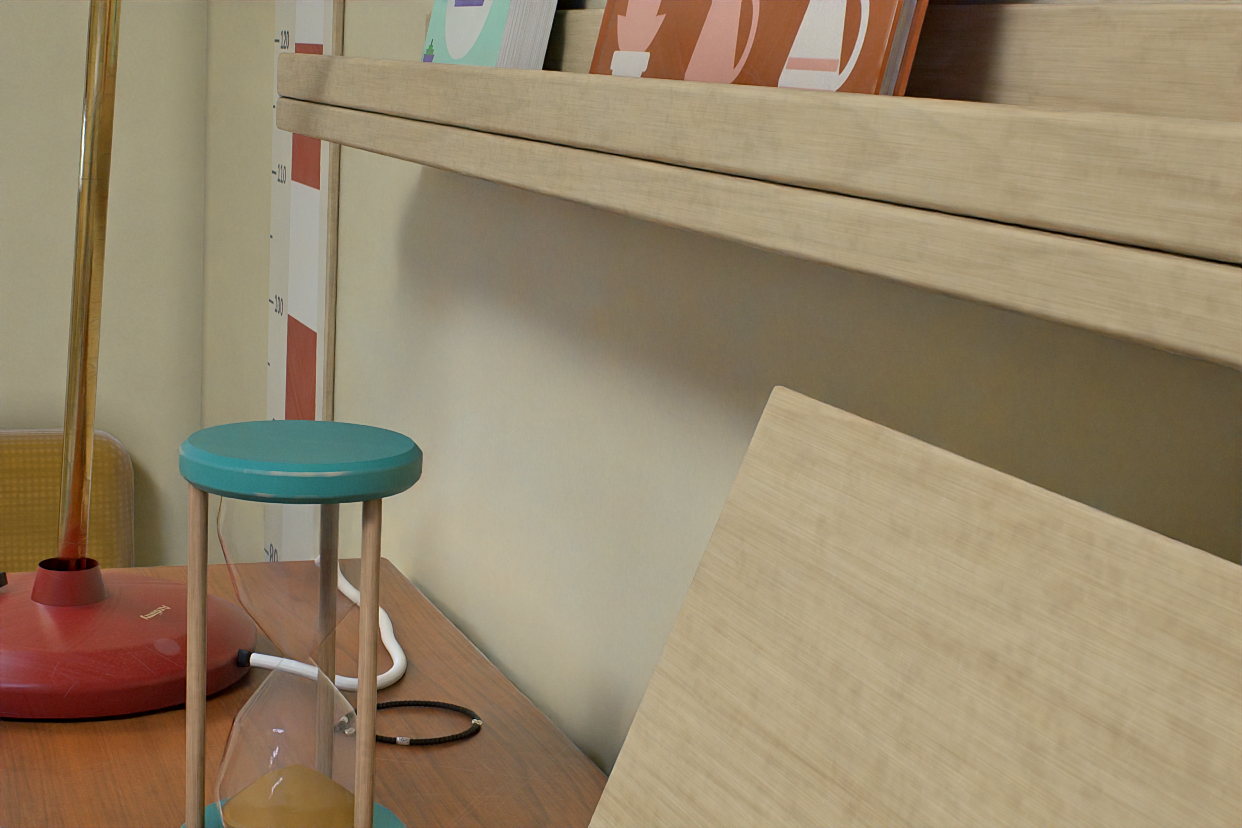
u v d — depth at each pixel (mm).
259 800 721
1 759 828
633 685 865
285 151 1493
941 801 336
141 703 886
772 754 388
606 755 897
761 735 394
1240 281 338
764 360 736
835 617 386
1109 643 313
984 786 328
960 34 580
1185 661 297
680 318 810
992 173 410
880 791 353
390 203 1238
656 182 581
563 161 656
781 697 393
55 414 1874
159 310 1891
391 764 847
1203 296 347
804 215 491
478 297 1068
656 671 442
